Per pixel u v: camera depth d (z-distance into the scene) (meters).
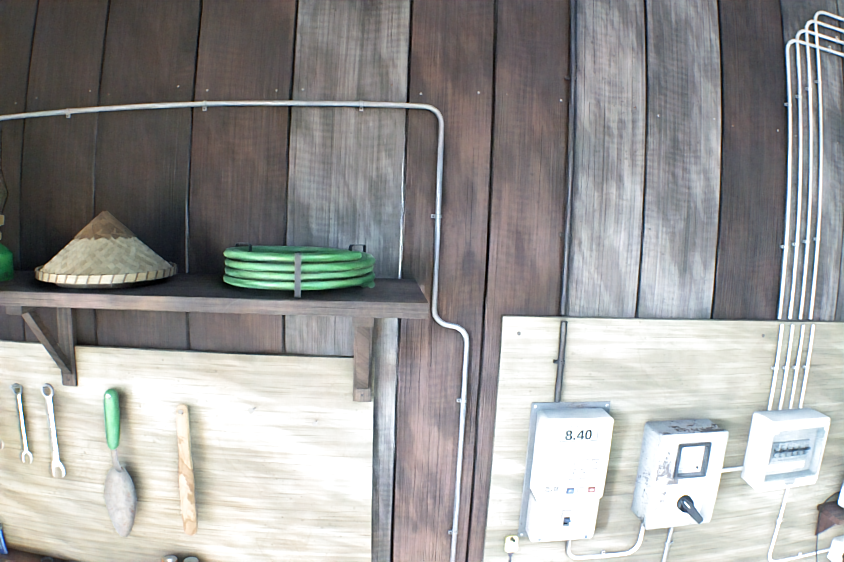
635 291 1.183
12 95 1.038
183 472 1.113
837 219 1.195
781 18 1.123
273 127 1.093
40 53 1.030
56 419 1.126
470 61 1.098
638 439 1.214
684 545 1.265
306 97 1.088
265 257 0.885
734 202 1.171
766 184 1.170
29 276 1.012
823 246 1.202
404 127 1.110
